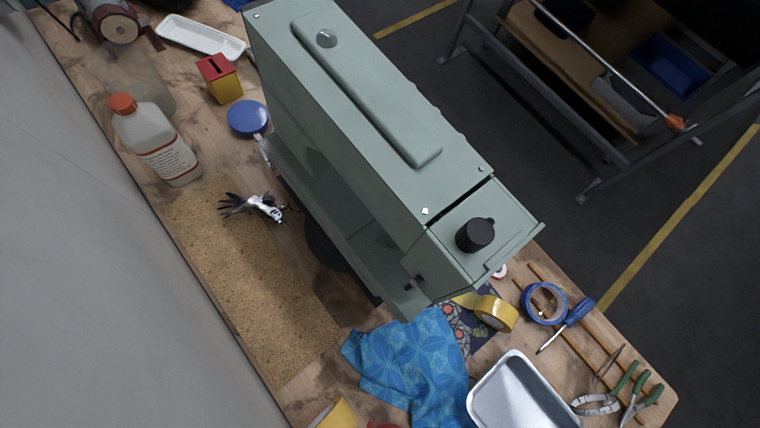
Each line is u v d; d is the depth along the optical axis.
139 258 0.487
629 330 1.694
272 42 0.382
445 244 0.326
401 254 0.554
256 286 0.702
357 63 0.373
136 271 0.448
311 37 0.378
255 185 0.790
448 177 0.348
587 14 2.112
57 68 0.796
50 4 0.899
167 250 0.641
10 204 0.297
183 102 0.845
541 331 0.757
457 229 0.333
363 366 0.653
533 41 2.050
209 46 0.920
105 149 0.711
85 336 0.273
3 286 0.231
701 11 1.158
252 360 0.654
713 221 2.030
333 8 0.416
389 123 0.349
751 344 1.762
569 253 1.809
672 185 2.091
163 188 0.756
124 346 0.313
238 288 0.696
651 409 0.728
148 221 0.652
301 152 0.530
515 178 1.942
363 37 0.405
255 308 0.686
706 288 1.849
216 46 0.924
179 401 0.337
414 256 0.395
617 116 1.912
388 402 0.659
